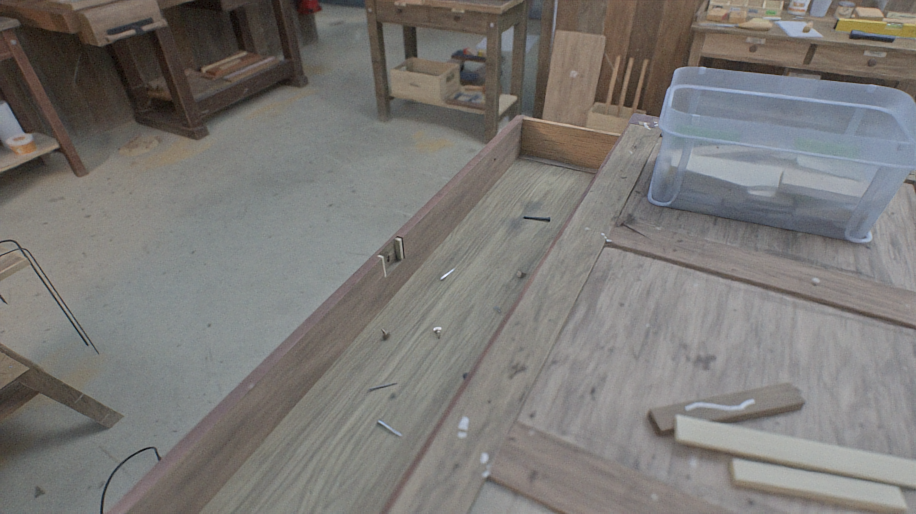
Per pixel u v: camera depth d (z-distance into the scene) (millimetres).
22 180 2965
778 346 664
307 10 4503
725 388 616
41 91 2681
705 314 711
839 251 810
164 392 1795
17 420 1720
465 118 3486
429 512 502
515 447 554
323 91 3917
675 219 886
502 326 689
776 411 584
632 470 531
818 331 682
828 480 515
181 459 586
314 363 767
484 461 541
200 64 3914
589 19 2947
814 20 2315
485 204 1154
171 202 2748
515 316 704
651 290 750
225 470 658
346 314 807
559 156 1280
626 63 2988
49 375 1462
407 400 754
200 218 2624
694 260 788
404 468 672
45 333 2026
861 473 521
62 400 1517
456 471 534
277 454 694
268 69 3707
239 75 3637
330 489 654
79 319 2082
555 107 3245
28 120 2959
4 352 1342
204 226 2569
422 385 774
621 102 3055
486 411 589
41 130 3118
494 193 1189
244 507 639
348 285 804
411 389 769
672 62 2871
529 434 566
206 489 637
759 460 545
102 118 3406
